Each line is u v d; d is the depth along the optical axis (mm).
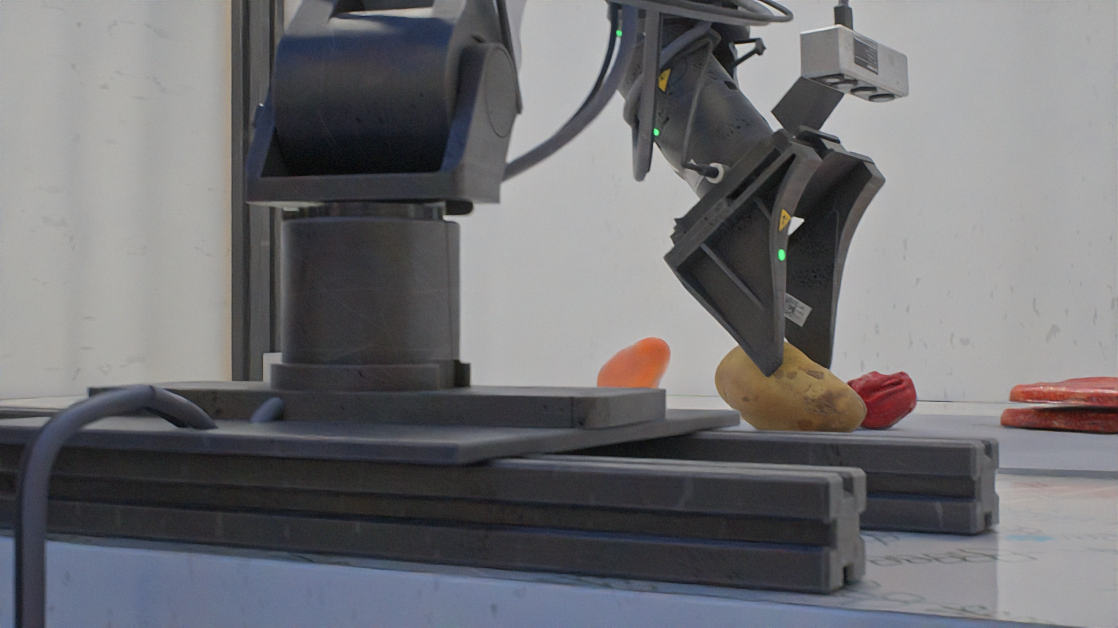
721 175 953
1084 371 1418
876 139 1498
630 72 1004
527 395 543
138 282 1674
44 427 485
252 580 511
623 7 697
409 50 592
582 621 457
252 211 1770
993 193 1449
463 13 600
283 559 506
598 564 469
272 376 593
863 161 987
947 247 1475
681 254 947
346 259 575
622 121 1616
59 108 1584
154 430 529
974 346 1459
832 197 995
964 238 1465
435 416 556
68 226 1598
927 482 568
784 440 587
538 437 511
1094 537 555
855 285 1506
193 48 1748
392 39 596
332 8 618
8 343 1541
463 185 578
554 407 540
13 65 1546
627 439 562
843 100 1512
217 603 518
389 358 576
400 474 500
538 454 510
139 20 1677
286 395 578
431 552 495
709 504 453
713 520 458
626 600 451
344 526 510
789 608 429
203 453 536
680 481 457
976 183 1458
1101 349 1407
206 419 534
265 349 1771
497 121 609
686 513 457
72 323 1607
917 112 1490
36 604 474
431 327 584
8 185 1541
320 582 499
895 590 447
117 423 565
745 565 448
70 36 1600
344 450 491
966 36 1463
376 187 584
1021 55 1440
